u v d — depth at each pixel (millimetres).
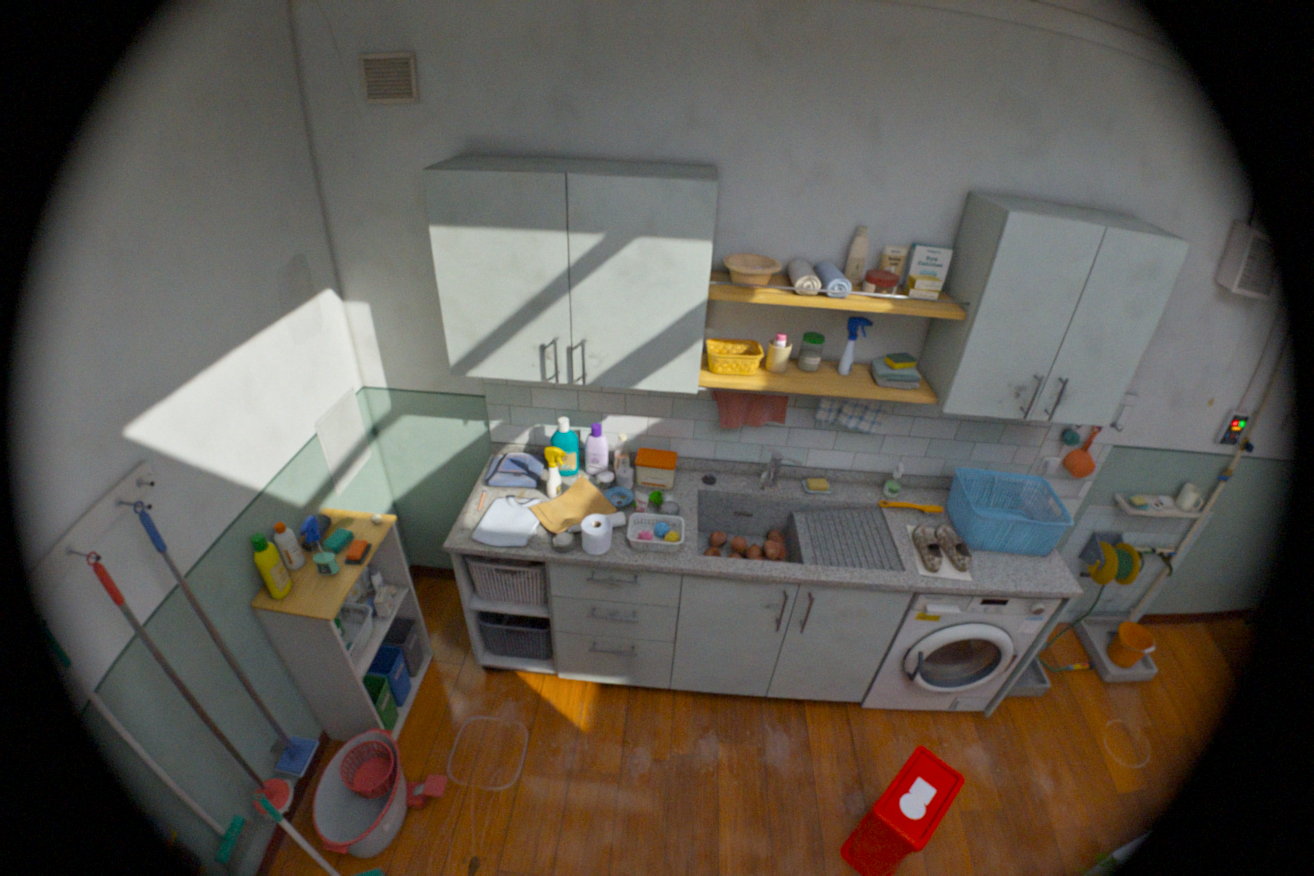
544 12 1615
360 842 1728
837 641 2186
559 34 1648
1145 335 1696
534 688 2515
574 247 1707
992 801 2104
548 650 2464
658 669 2367
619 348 1879
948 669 2351
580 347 1887
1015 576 2007
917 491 2423
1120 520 2491
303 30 1659
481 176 1611
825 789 2172
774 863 1930
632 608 2163
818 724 2418
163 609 1379
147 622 1320
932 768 1814
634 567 2011
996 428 2264
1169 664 2627
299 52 1697
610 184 1600
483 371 1966
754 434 2369
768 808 2106
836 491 2401
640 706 2468
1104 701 2475
